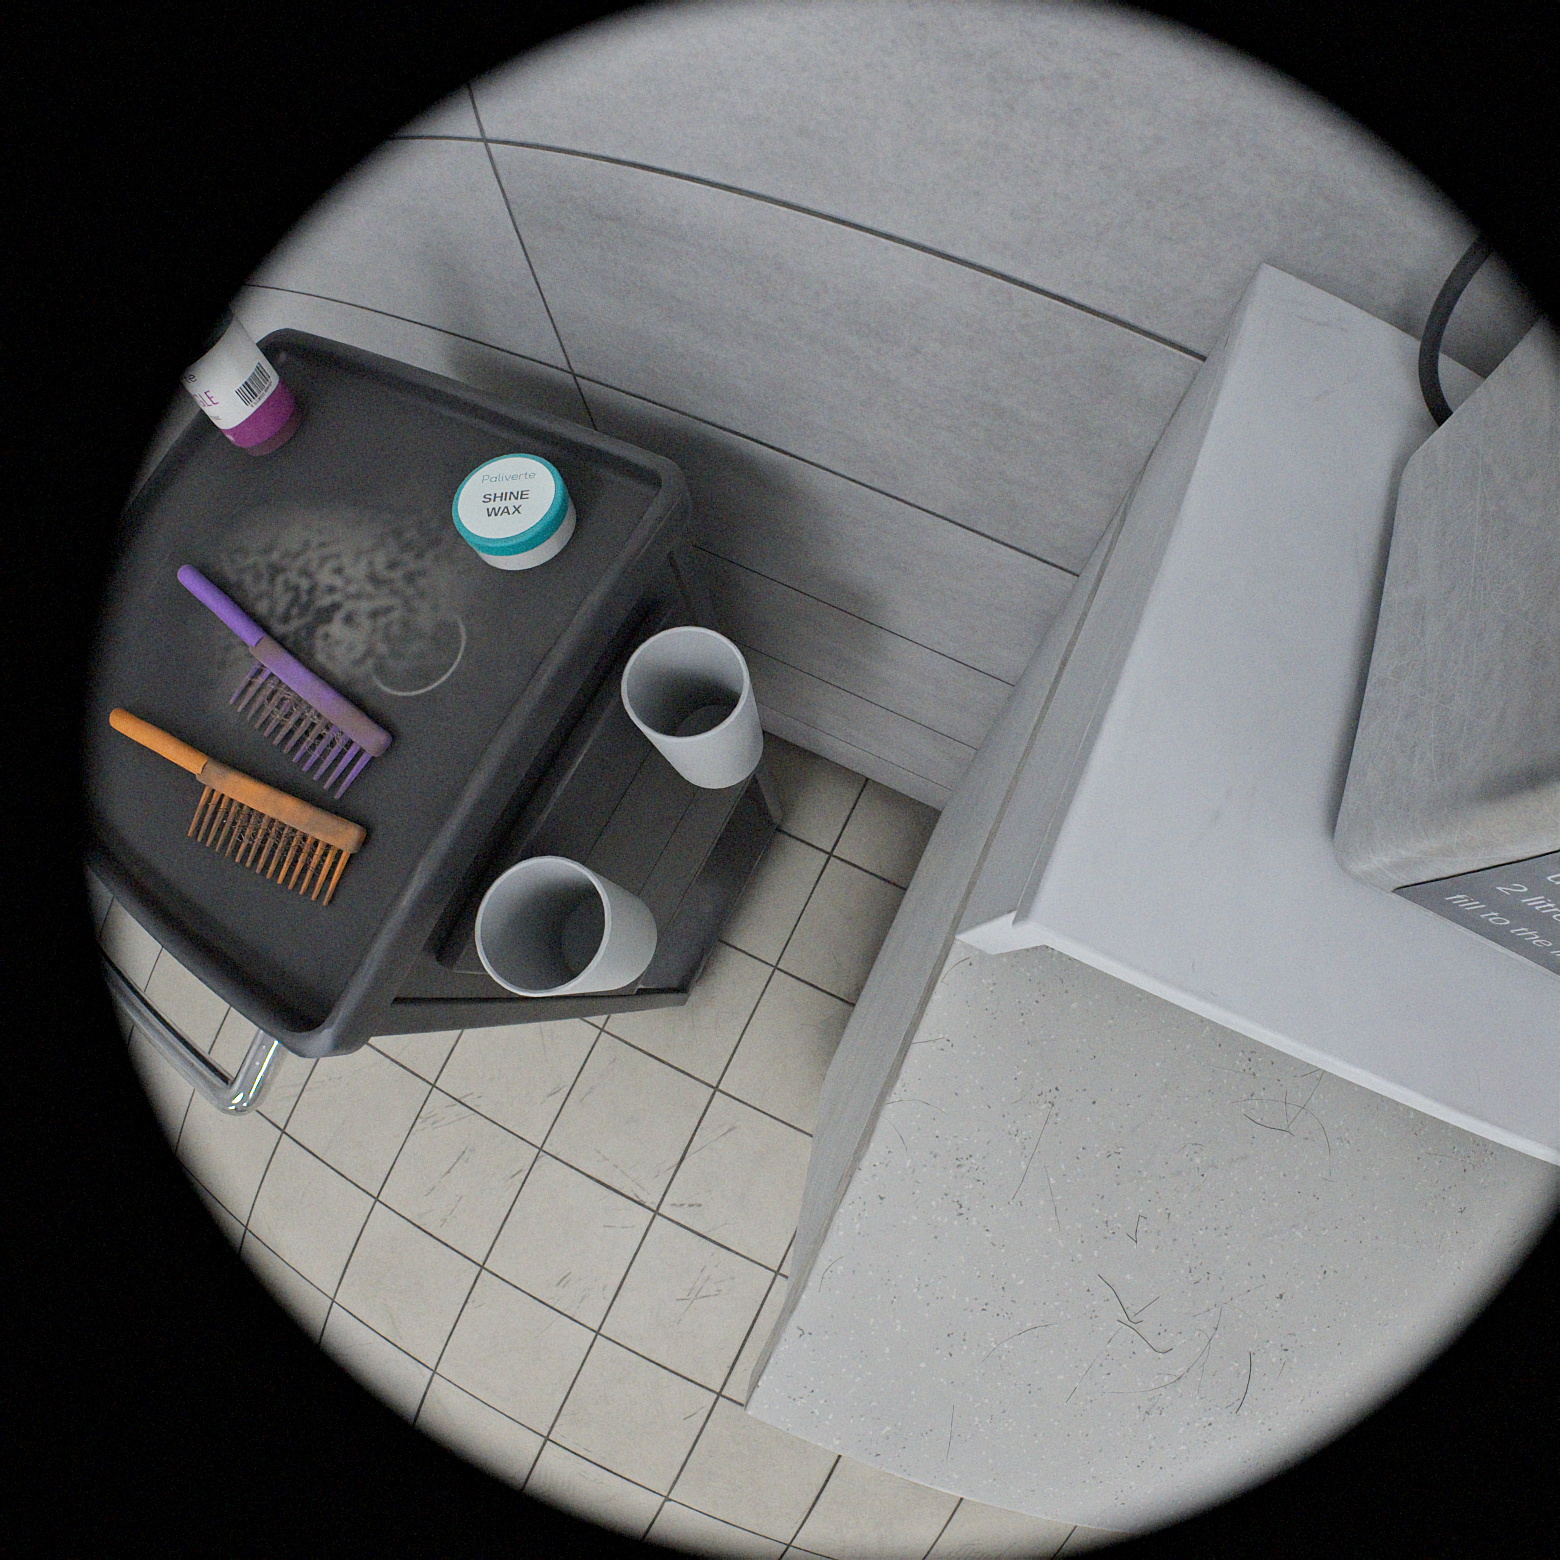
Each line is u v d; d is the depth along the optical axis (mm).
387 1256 948
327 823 315
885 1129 267
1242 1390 242
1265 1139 273
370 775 333
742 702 390
